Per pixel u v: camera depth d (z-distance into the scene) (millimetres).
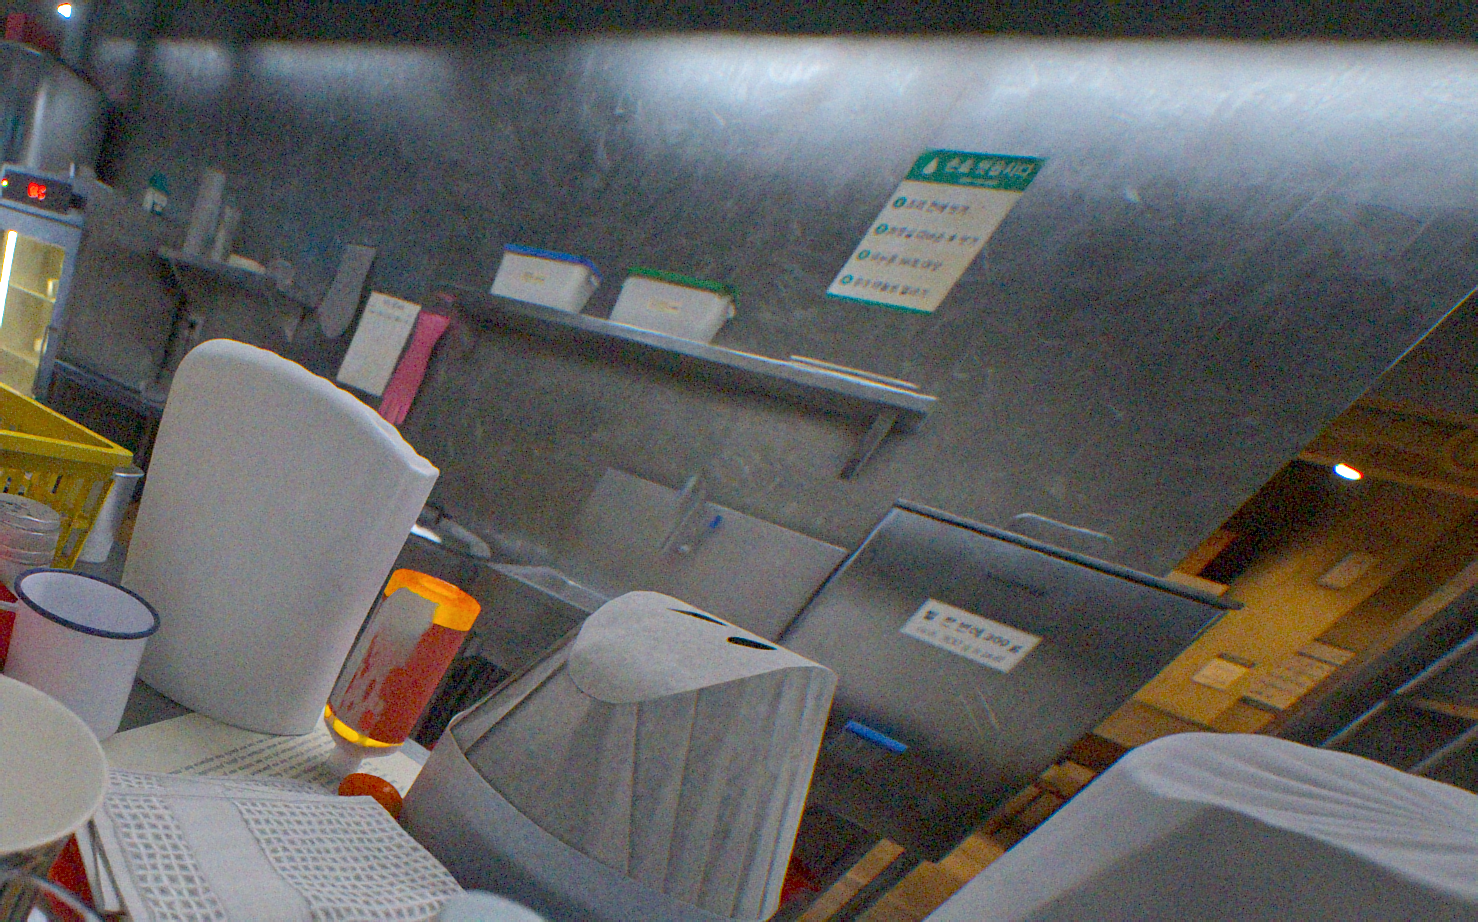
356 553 439
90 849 292
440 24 2164
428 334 2286
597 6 1888
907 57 1525
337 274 2473
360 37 2339
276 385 395
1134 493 1400
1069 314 1424
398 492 428
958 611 1265
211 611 461
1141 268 1358
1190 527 1361
